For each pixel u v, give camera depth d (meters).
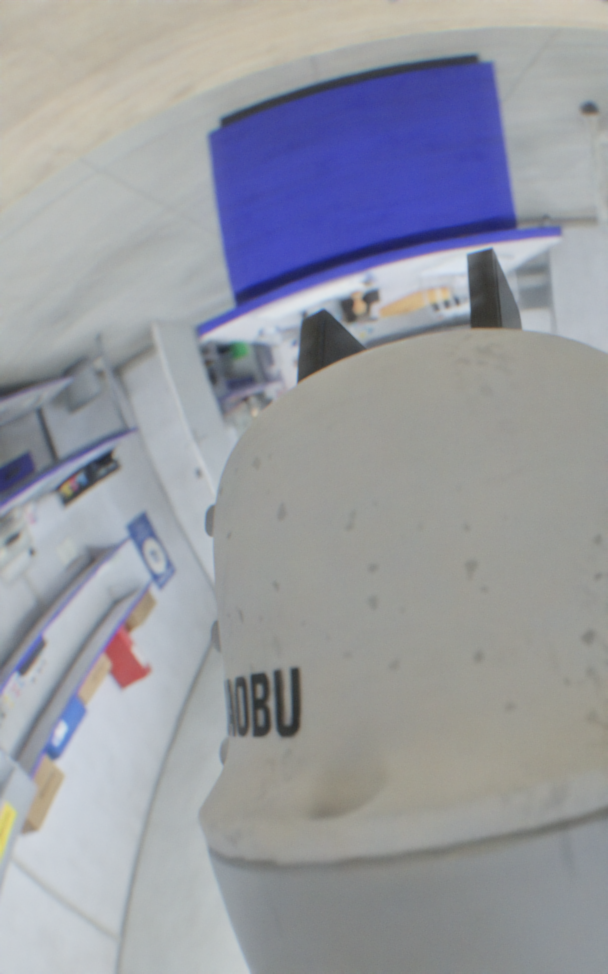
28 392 0.786
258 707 0.050
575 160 1.292
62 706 1.422
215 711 2.741
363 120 0.391
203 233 0.799
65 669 1.649
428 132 0.495
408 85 0.331
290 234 0.600
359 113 0.365
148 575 2.578
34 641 1.220
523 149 1.083
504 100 0.601
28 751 1.250
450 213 0.721
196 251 0.930
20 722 1.269
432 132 0.499
